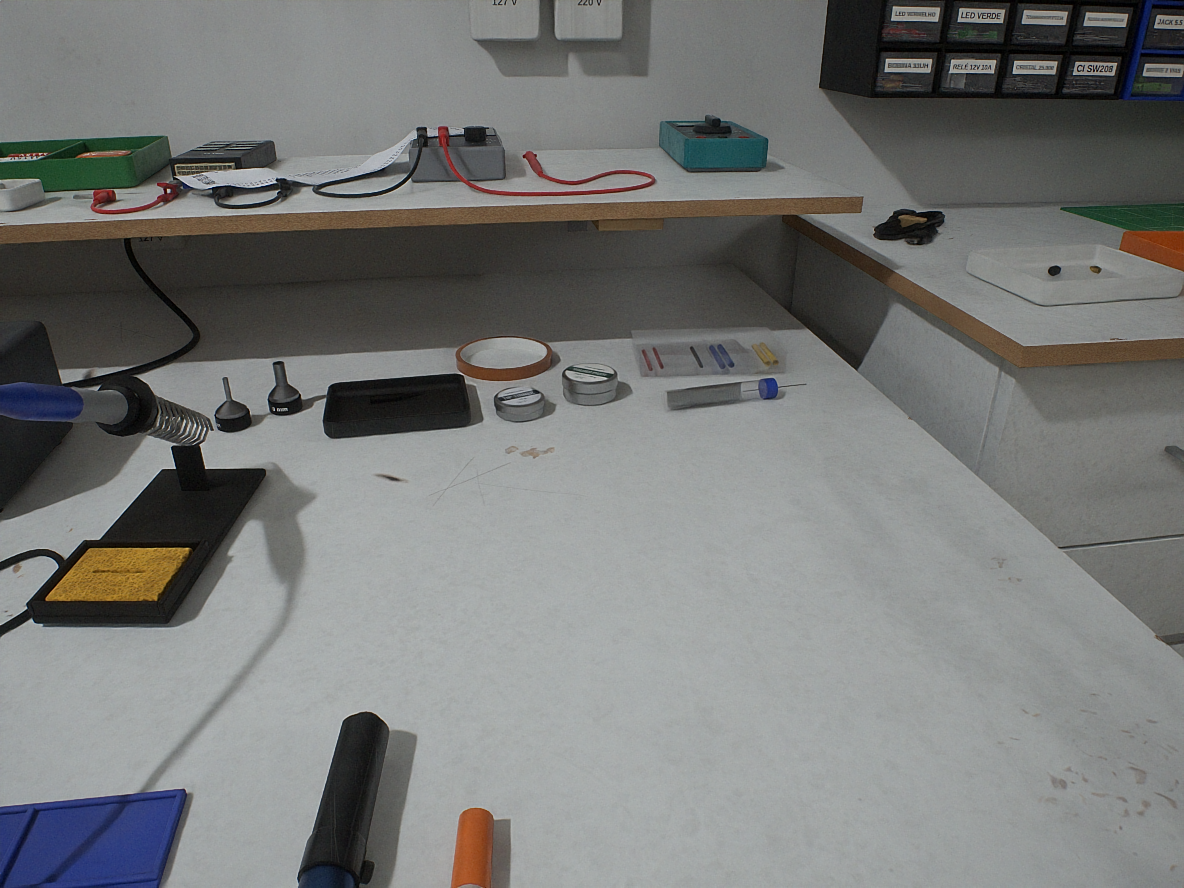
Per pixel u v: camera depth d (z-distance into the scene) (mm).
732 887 306
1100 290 702
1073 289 695
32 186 677
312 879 286
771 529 522
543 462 599
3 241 624
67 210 662
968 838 324
